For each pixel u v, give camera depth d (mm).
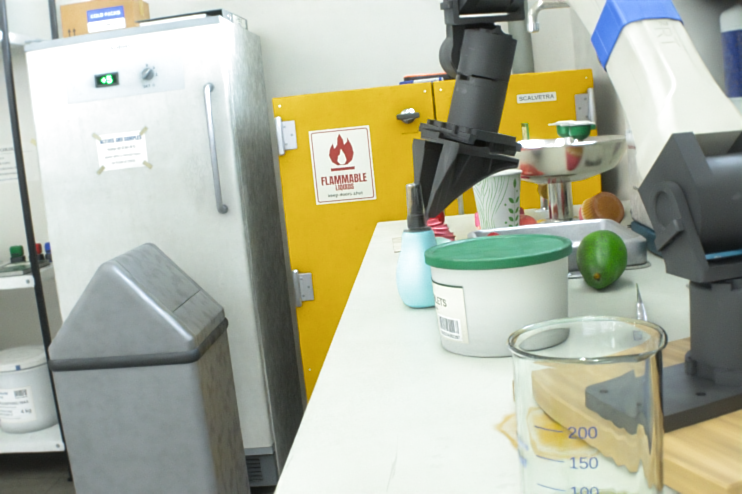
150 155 2389
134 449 1972
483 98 882
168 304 1975
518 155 1326
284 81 2971
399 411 591
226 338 2238
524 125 1587
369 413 593
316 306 2453
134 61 2347
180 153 2384
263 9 2933
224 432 2118
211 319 2110
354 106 2354
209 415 1997
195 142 2376
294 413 2954
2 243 3128
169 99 2360
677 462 411
